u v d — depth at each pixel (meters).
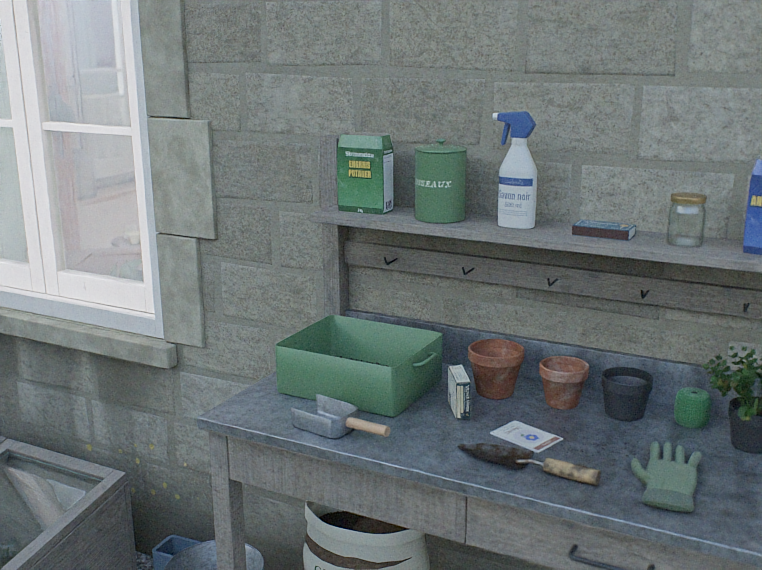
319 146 2.361
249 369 2.666
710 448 1.853
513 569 2.411
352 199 2.203
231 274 2.604
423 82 2.177
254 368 2.656
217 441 2.028
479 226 2.058
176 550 2.892
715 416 2.002
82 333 2.892
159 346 2.754
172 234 2.671
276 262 2.522
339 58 2.267
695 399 1.924
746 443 1.824
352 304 2.435
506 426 1.951
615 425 1.960
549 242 1.935
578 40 1.980
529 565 2.385
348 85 2.275
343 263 2.379
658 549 1.594
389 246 2.306
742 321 1.970
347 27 2.234
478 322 2.271
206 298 2.675
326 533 2.175
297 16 2.292
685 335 2.037
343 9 2.227
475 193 2.188
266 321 2.589
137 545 3.096
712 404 2.019
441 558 2.512
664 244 1.887
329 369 2.044
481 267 2.200
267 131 2.423
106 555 2.742
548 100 2.047
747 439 1.819
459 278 2.236
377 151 2.143
